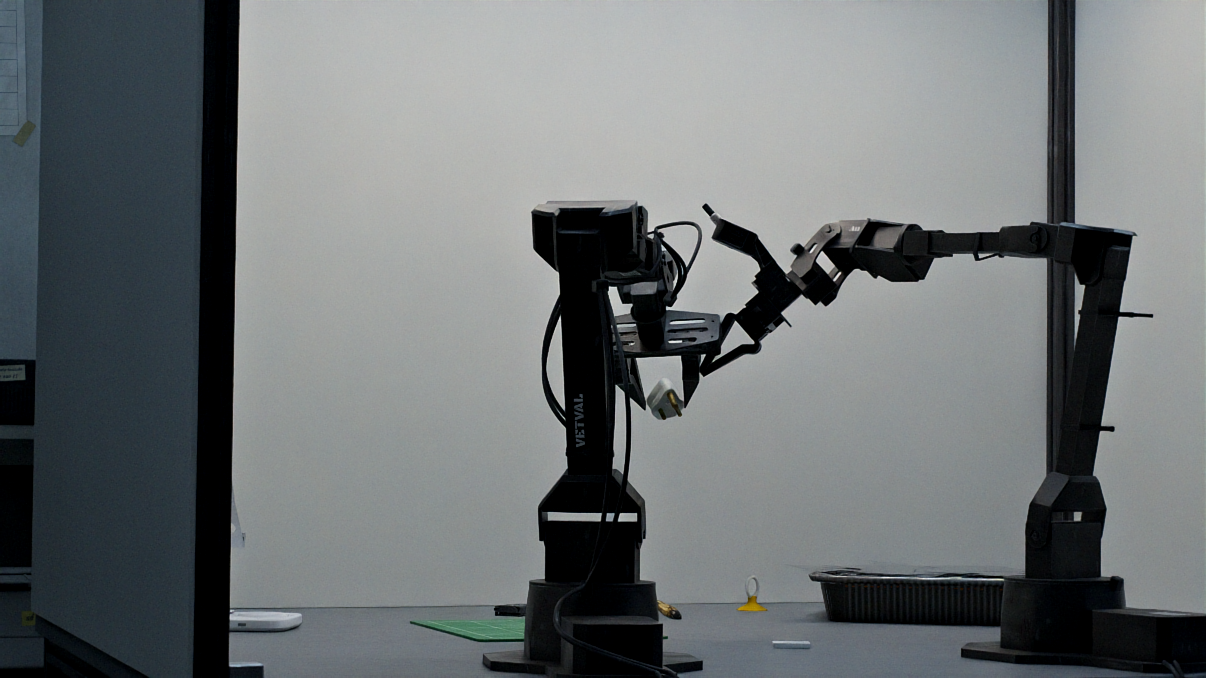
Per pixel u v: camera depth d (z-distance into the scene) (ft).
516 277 10.949
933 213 11.641
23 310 12.376
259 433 10.544
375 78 10.767
